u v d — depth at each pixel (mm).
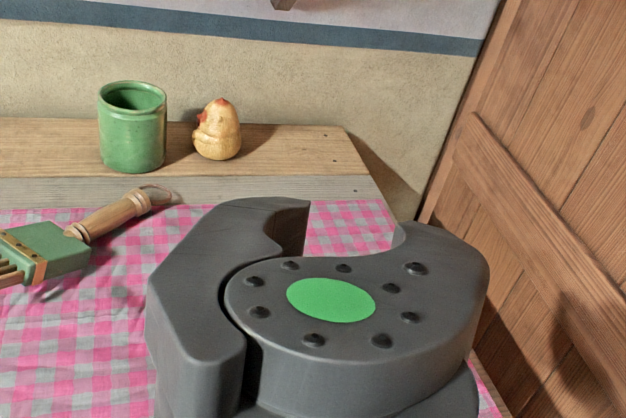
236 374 88
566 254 750
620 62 689
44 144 762
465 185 1038
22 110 815
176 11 785
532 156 850
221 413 88
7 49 754
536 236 812
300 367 89
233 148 803
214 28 817
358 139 1031
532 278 818
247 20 823
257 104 921
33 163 725
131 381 505
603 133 712
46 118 812
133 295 584
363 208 789
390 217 785
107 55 798
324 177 834
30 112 820
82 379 497
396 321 104
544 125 825
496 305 930
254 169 814
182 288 103
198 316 95
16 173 703
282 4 769
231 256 121
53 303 556
